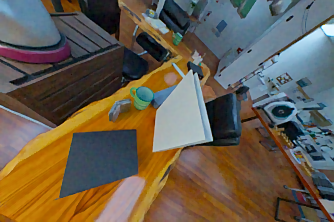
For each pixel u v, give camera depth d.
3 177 0.222
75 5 1.603
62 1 1.497
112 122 0.395
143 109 0.486
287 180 2.828
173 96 0.368
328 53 3.873
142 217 0.314
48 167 0.261
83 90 0.450
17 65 0.254
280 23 2.169
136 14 0.968
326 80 4.371
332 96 4.224
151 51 1.432
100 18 0.714
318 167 3.311
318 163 3.240
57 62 0.307
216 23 4.704
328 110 4.035
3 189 0.215
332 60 3.942
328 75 4.249
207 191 1.302
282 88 5.254
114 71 0.590
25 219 0.213
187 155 1.400
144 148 0.414
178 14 1.366
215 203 1.283
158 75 0.699
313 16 1.943
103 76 0.514
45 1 1.340
